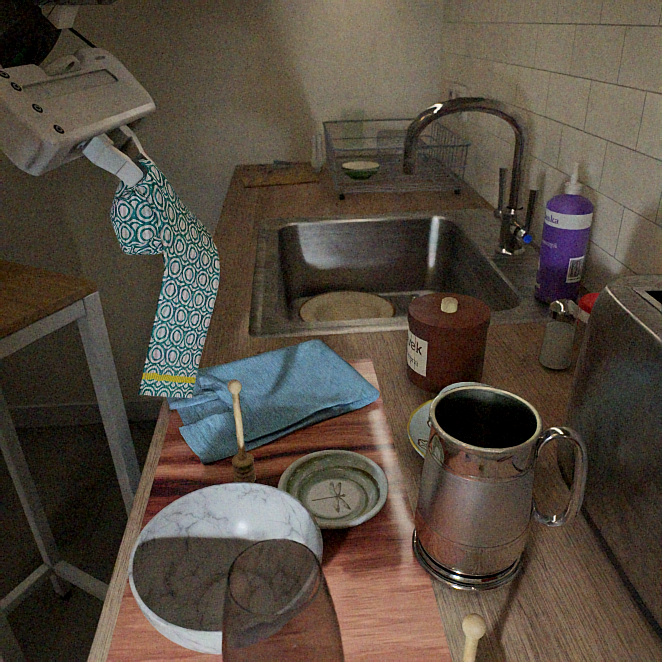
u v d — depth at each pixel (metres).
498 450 0.380
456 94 1.490
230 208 1.360
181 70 1.637
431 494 0.426
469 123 1.453
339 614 0.425
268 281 0.968
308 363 0.715
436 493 0.420
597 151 0.854
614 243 0.825
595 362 0.467
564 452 0.531
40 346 2.002
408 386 0.689
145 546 0.414
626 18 0.753
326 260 1.283
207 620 0.418
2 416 1.214
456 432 0.468
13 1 0.440
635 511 0.413
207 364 0.744
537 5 1.017
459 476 0.399
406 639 0.406
